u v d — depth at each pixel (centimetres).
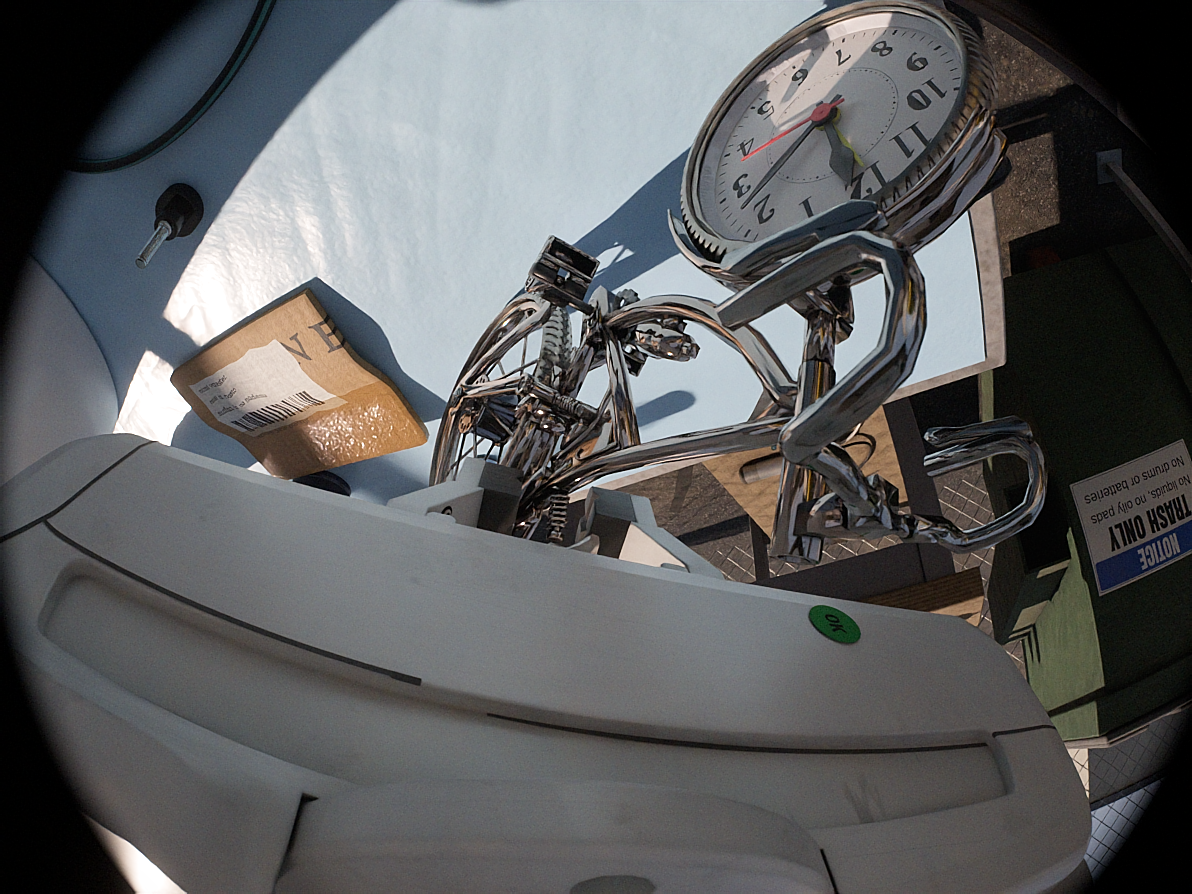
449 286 19.5
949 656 9.3
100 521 5.7
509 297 20.1
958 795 6.3
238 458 29.0
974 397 143.1
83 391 18.3
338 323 20.6
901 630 9.8
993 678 8.9
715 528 213.2
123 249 15.1
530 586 8.2
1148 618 55.4
